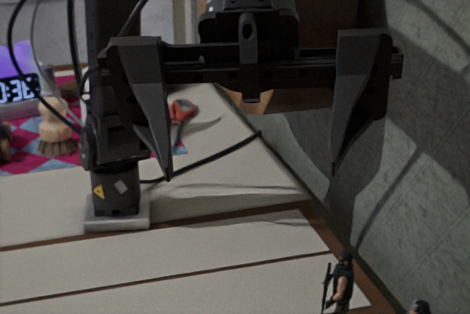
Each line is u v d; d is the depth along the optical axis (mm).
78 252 891
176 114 1279
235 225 944
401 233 836
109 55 416
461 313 731
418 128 769
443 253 751
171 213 978
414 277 818
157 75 409
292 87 448
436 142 738
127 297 806
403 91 791
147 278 839
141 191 1003
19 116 1288
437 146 737
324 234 924
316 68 429
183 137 1210
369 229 919
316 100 860
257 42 429
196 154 1148
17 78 1265
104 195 928
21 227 951
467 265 710
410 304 835
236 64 435
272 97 830
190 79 437
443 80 711
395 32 792
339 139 377
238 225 944
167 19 2683
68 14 845
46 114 1127
